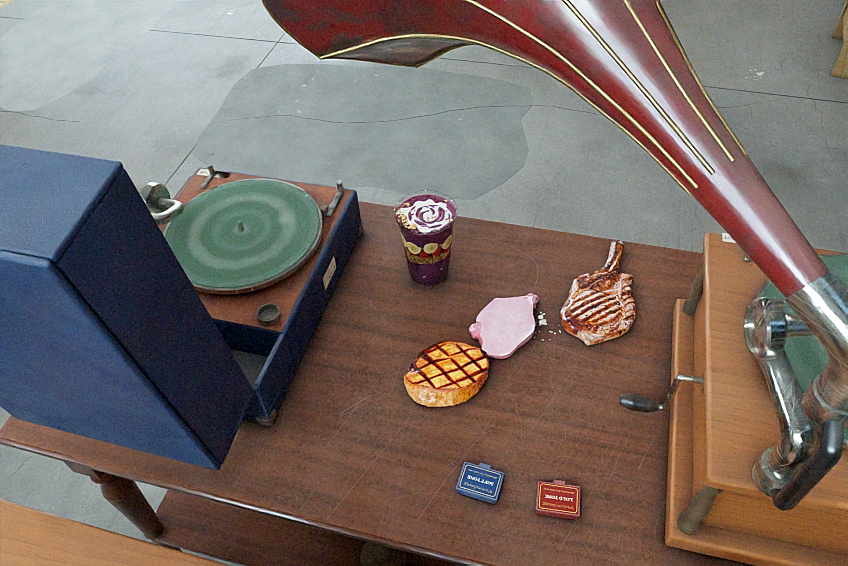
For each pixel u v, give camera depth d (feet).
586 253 3.774
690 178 1.837
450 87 8.960
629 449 2.972
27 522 2.631
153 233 1.990
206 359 2.423
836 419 1.805
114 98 9.147
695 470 2.695
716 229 7.000
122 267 1.876
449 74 9.174
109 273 1.826
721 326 2.645
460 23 2.086
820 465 1.837
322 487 2.913
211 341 2.437
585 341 3.337
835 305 1.684
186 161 8.136
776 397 2.111
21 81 9.564
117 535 2.586
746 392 2.442
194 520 4.328
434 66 9.331
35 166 1.807
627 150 7.928
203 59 9.731
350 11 2.196
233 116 8.723
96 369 2.085
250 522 4.306
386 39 2.304
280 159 8.077
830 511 2.185
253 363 3.242
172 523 4.320
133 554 2.533
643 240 6.936
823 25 9.704
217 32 10.253
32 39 10.394
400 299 3.605
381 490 2.893
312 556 4.147
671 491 2.705
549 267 3.715
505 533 2.747
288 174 7.881
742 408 2.399
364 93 8.949
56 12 10.977
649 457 2.942
